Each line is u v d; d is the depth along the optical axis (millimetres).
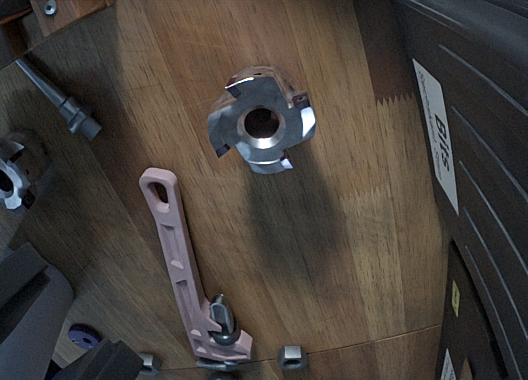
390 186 302
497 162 133
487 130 137
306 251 342
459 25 128
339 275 359
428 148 266
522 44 91
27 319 301
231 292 374
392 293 375
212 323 367
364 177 298
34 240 344
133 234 334
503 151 126
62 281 365
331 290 371
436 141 232
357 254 344
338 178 299
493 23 108
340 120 272
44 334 312
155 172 284
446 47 151
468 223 203
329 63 249
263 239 334
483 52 114
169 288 373
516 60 93
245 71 219
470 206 195
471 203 192
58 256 355
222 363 418
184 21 233
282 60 248
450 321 363
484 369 248
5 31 179
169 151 287
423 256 346
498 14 114
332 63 249
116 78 254
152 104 266
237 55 247
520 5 119
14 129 273
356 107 266
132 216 323
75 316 412
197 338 387
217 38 240
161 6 227
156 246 341
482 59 117
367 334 415
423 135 277
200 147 285
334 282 364
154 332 419
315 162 291
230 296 377
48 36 182
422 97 231
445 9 140
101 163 293
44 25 178
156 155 289
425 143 271
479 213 181
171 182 283
